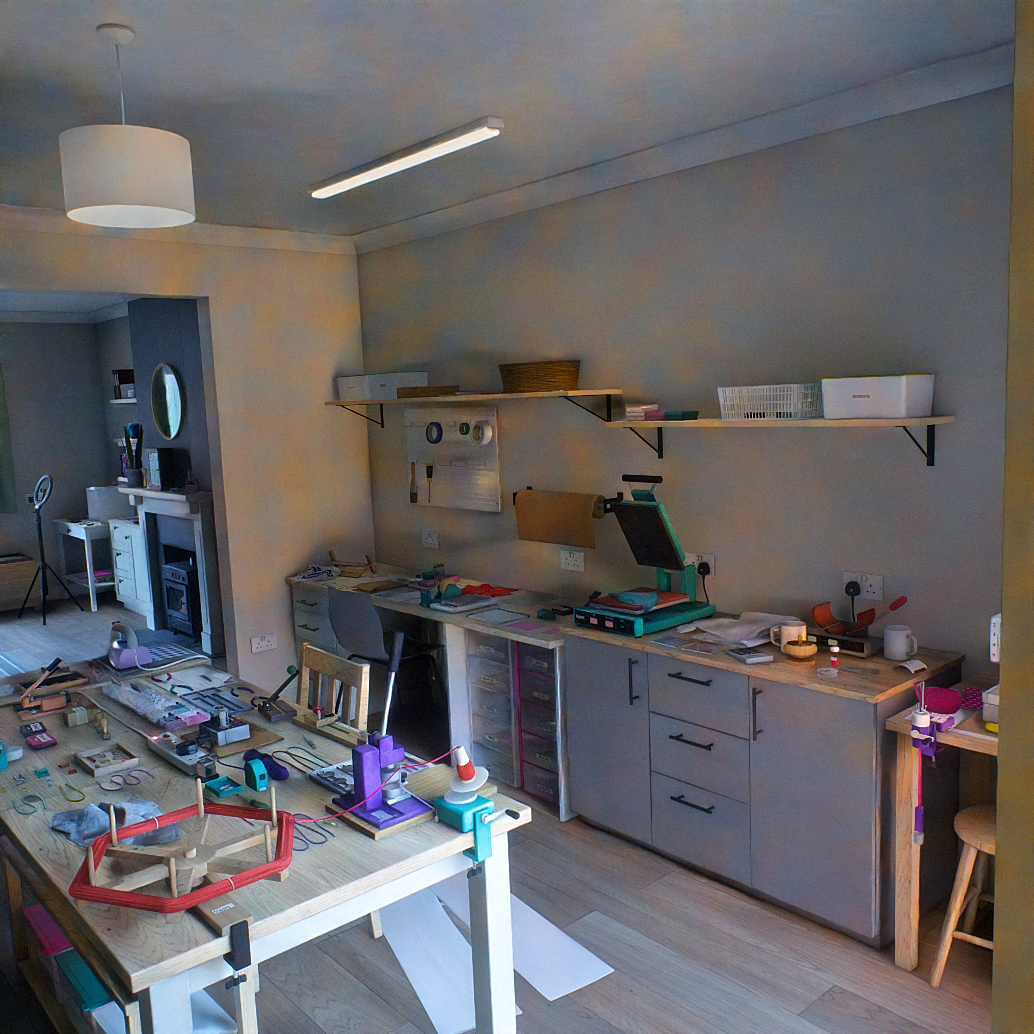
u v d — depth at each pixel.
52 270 4.371
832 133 3.175
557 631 3.795
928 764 2.604
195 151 3.426
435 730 4.868
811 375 3.337
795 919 3.010
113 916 1.771
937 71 2.833
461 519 4.959
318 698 3.136
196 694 3.116
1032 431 0.362
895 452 3.139
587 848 3.537
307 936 1.875
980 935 2.826
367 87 2.809
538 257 4.300
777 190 3.353
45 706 2.977
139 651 3.434
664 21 2.402
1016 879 0.386
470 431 4.669
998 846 0.390
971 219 2.873
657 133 3.449
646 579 4.034
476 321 4.680
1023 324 0.360
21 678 3.410
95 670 3.113
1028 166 0.352
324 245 5.248
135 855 1.874
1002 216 2.806
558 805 3.915
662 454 3.879
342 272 5.358
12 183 3.780
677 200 3.684
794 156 3.289
